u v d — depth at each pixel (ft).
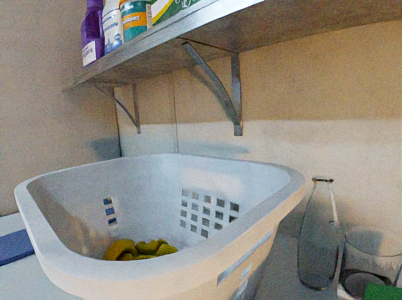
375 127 1.168
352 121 1.250
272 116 1.603
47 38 2.492
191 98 2.144
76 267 0.429
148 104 2.663
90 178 1.499
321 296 1.036
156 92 2.516
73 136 2.830
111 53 1.523
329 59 1.279
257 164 1.235
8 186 2.302
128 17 1.569
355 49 1.170
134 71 2.099
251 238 0.560
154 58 1.689
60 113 2.692
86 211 1.448
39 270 1.342
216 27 1.147
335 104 1.301
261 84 1.622
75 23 2.715
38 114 2.505
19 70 2.309
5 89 2.221
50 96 2.589
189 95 2.157
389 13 0.908
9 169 2.306
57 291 1.161
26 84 2.380
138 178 1.744
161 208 1.744
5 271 1.291
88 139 2.977
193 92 2.113
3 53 2.160
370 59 1.127
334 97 1.298
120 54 1.437
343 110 1.275
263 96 1.626
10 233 1.795
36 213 0.710
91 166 1.515
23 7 2.235
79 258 0.460
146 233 1.709
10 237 1.703
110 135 3.206
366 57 1.139
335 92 1.290
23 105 2.376
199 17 0.934
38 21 2.389
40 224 0.627
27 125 2.424
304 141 1.471
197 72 2.038
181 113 2.278
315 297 1.036
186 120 2.243
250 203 1.253
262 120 1.663
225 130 1.919
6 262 1.372
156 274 0.408
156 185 1.768
